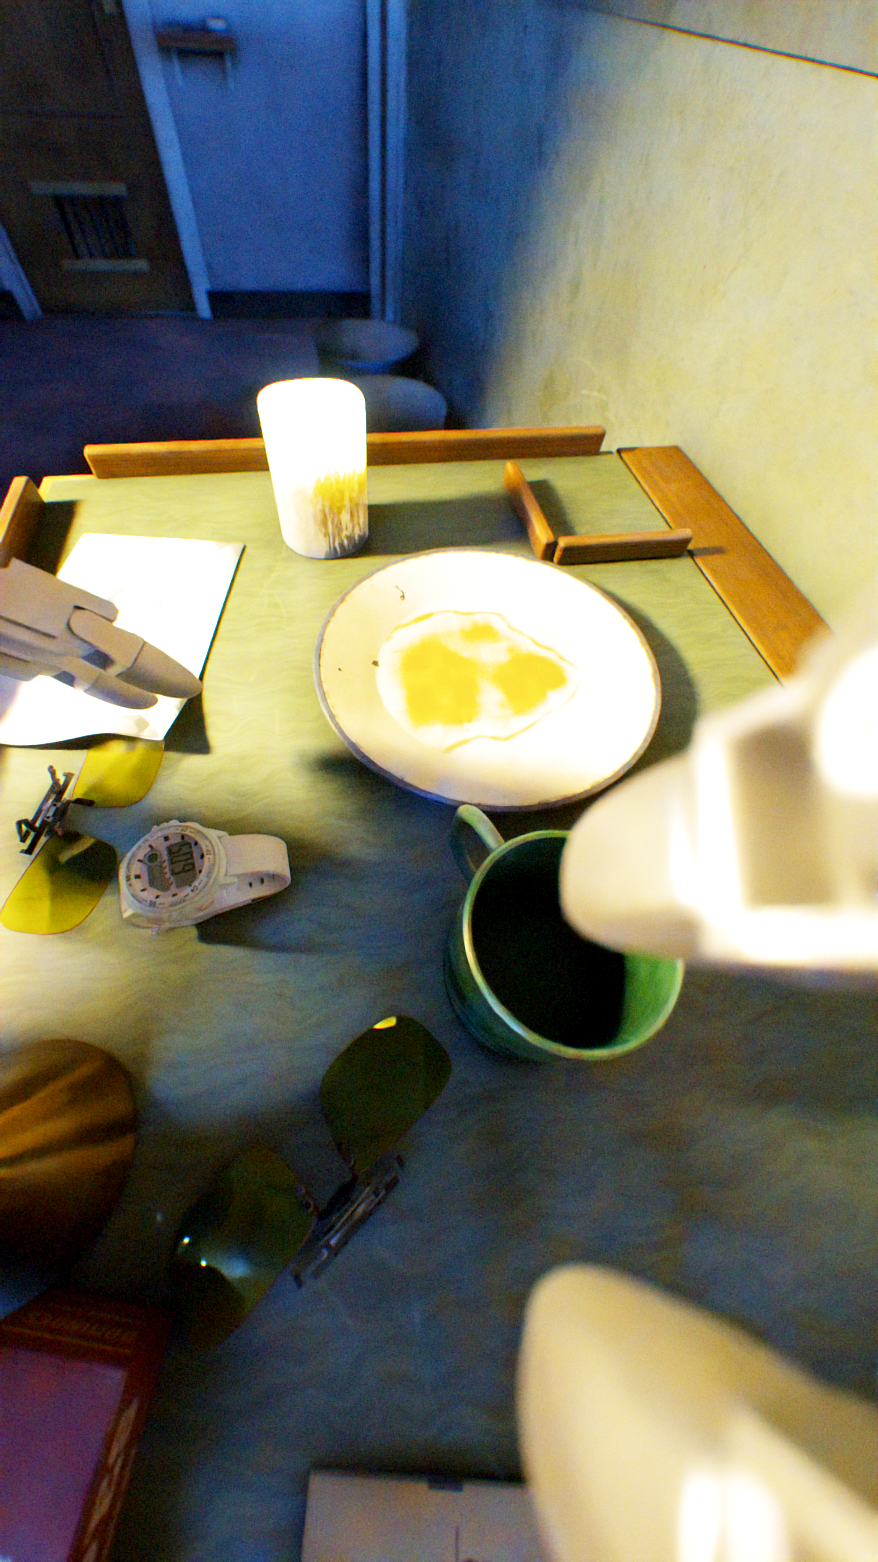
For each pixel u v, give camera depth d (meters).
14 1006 0.243
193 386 2.120
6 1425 0.147
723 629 0.402
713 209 0.476
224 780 0.313
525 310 0.886
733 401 0.479
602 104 0.617
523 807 0.289
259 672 0.359
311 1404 0.181
